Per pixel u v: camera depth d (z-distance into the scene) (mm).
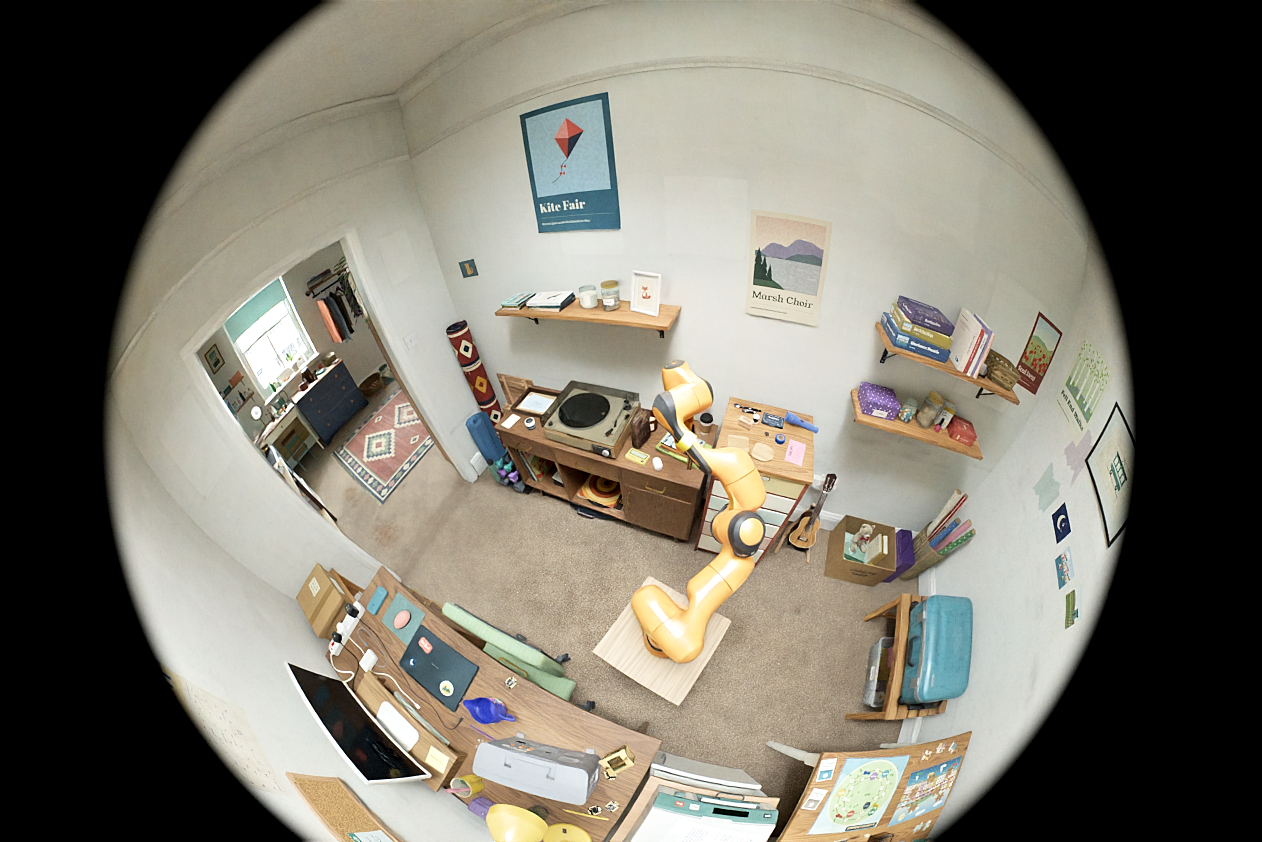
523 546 1995
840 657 1205
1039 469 497
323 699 399
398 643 891
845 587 1500
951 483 1119
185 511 368
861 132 496
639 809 524
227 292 505
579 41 562
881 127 438
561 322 1619
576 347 1701
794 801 630
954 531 1090
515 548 1986
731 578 748
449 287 1757
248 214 445
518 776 449
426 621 975
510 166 1069
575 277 1393
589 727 711
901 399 1055
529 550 1971
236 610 411
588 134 880
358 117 683
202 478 498
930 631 722
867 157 550
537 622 1621
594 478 2129
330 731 296
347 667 761
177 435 347
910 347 763
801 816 328
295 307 2393
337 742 278
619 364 1661
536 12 431
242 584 574
